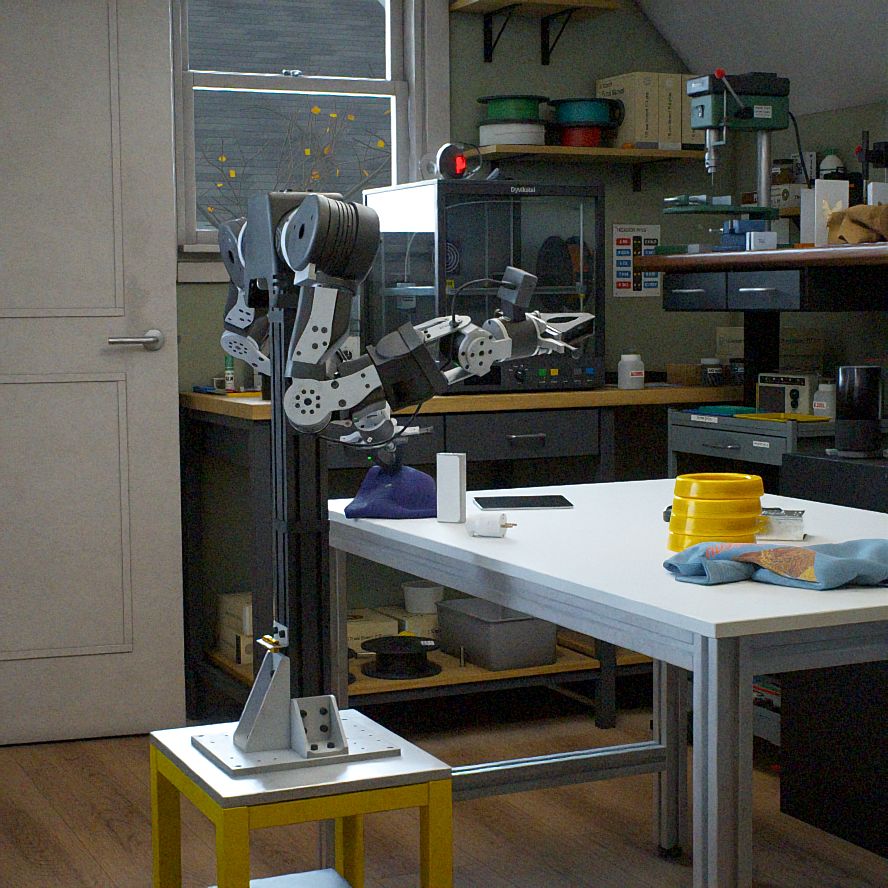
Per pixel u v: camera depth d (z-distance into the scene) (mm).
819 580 2079
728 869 1930
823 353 4656
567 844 3465
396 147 4760
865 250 3445
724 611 1954
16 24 4142
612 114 4865
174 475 4330
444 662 4364
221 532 4586
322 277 2167
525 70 4862
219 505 4578
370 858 3391
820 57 4576
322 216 2154
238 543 4607
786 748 3641
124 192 4243
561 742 4260
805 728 3577
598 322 4330
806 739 3576
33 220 4187
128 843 3500
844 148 4693
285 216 2283
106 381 4265
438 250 4134
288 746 2367
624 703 4662
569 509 2909
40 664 4271
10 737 4263
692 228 5125
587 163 4964
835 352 4767
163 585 4343
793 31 4566
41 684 4275
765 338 4349
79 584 4283
